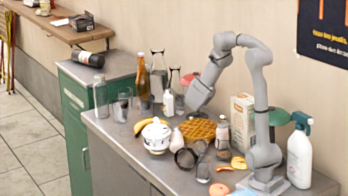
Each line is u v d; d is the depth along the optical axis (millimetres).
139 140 2164
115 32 3135
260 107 1706
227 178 1860
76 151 2921
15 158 3857
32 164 3760
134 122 2327
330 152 1812
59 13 3609
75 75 2704
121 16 3023
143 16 2793
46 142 4071
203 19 2318
